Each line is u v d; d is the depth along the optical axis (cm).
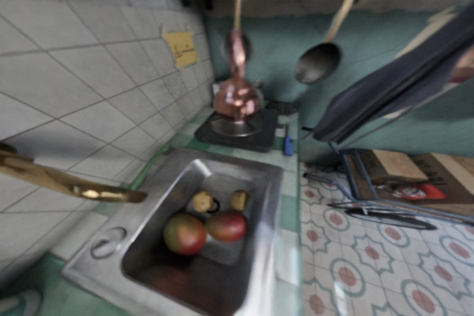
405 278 72.2
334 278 72.6
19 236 21.1
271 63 54.5
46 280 22.0
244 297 21.2
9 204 19.2
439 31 23.2
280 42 47.2
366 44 42.0
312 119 77.1
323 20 39.6
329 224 92.0
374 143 82.6
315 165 130.2
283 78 59.0
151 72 33.9
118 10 24.2
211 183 51.2
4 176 18.1
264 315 18.8
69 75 21.0
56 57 19.3
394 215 66.6
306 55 37.6
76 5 19.6
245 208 40.6
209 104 70.7
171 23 35.1
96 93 24.8
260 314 19.0
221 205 44.8
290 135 49.5
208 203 41.0
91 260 23.7
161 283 22.6
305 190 110.9
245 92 32.3
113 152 30.9
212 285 25.3
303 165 130.4
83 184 12.0
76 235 26.7
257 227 29.9
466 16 21.1
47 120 20.2
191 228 33.1
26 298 19.5
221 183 51.2
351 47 43.6
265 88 66.0
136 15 27.1
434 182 58.1
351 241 84.7
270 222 27.8
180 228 32.6
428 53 25.5
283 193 32.7
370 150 72.7
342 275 73.4
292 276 21.9
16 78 16.8
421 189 56.1
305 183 115.7
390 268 75.2
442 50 24.9
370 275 73.2
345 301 66.5
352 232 88.3
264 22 43.3
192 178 43.7
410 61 27.6
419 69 28.2
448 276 72.5
